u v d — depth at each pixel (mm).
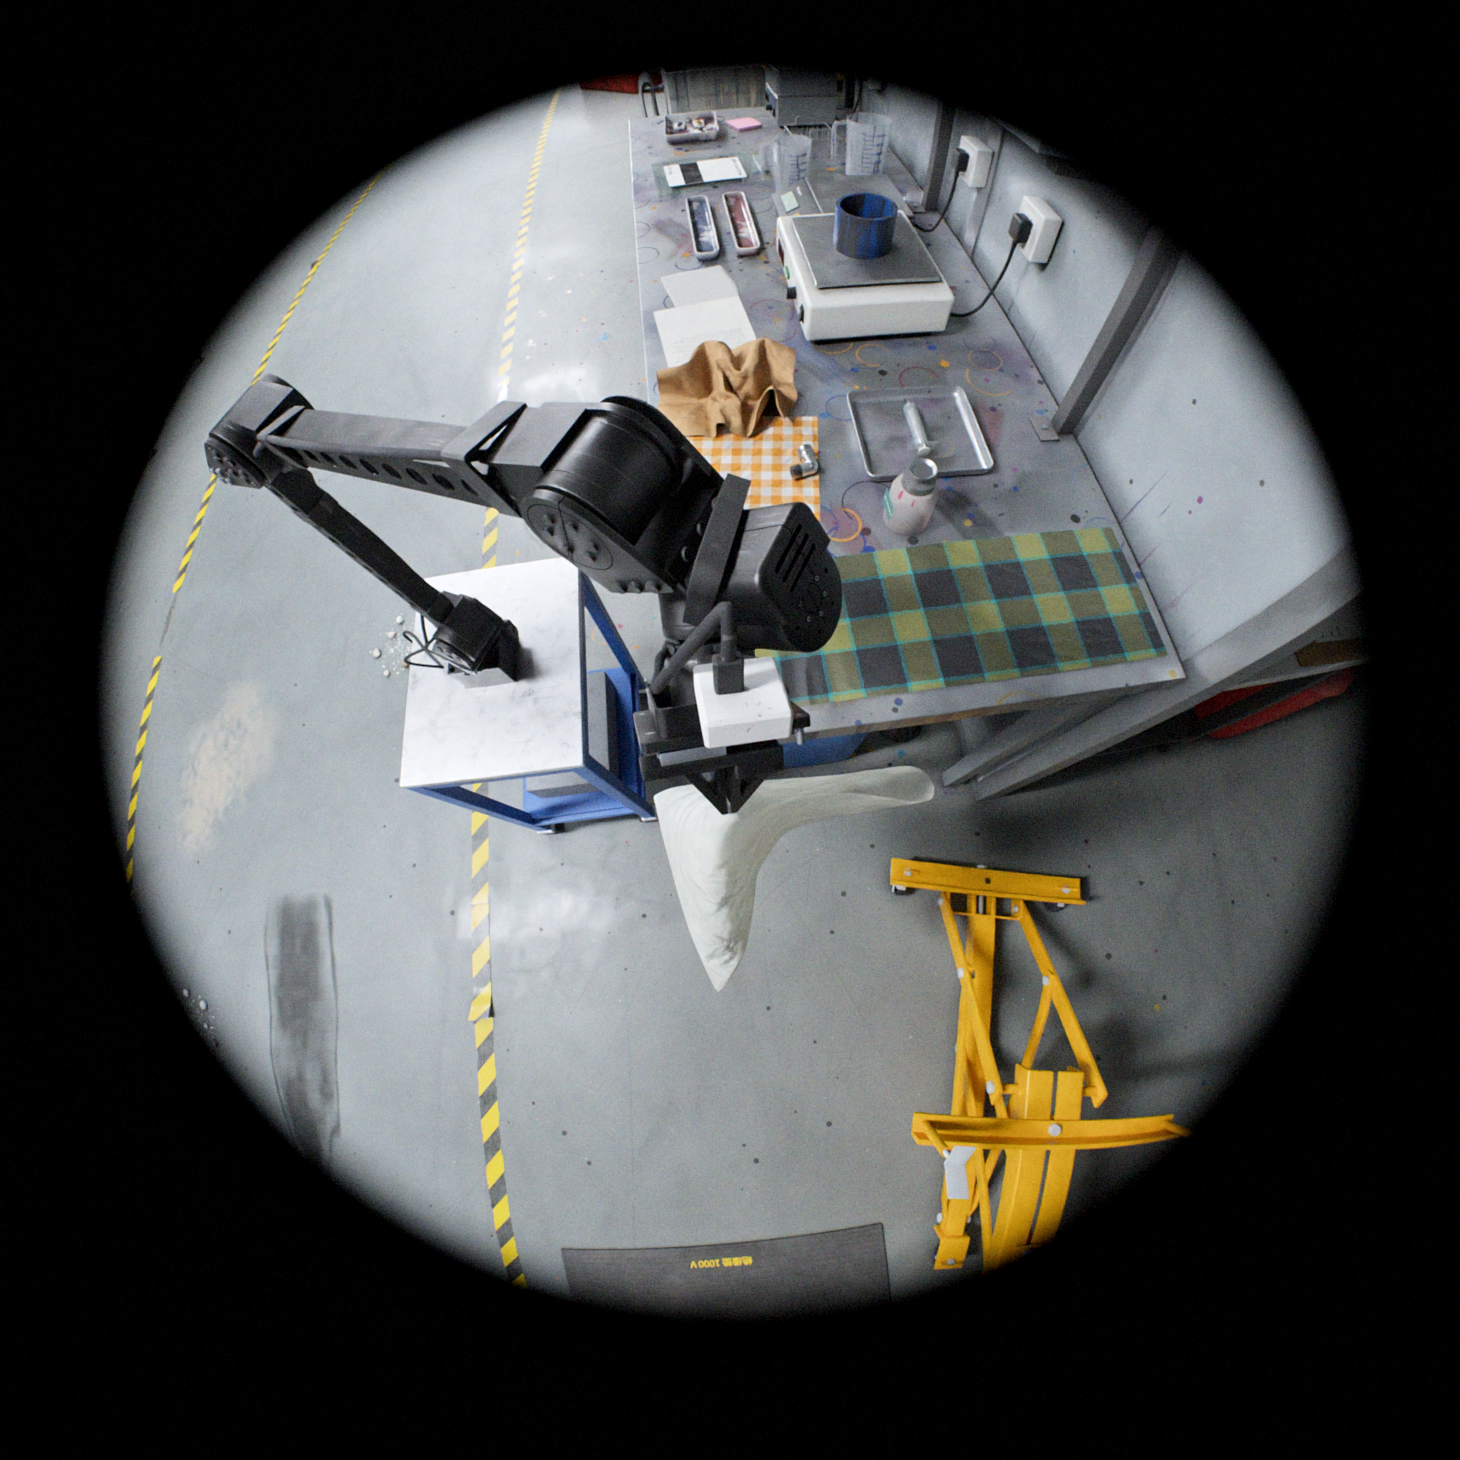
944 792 1524
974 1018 1038
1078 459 837
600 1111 1278
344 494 2030
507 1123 1270
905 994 1350
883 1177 1196
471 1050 1336
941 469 833
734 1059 1313
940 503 813
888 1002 1345
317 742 1661
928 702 703
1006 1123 843
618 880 1481
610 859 1502
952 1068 1280
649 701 357
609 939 1428
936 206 1110
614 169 2891
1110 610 737
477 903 1472
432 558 1890
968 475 831
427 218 2839
